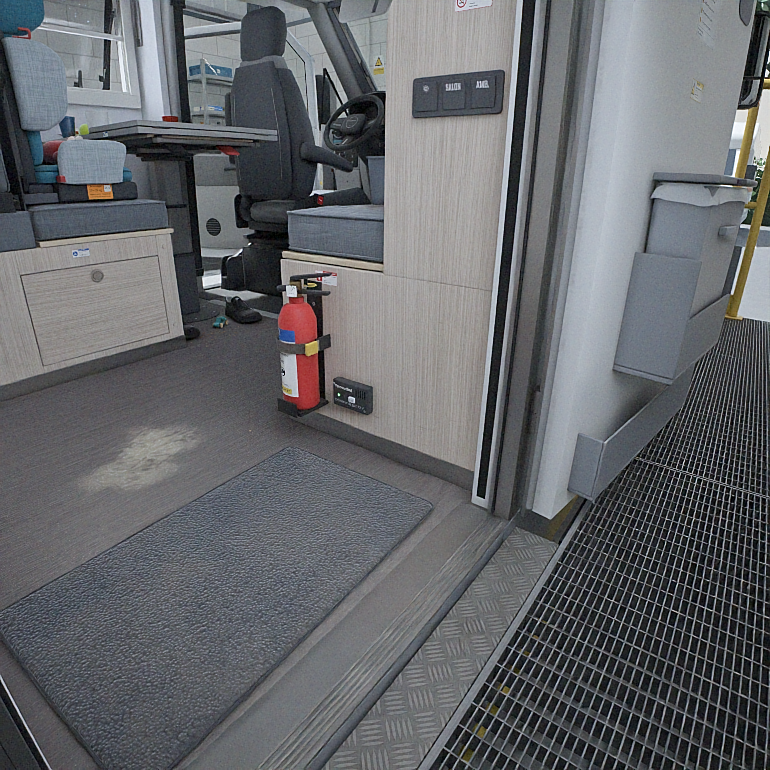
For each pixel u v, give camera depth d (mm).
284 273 1109
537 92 636
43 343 1381
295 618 676
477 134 752
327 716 551
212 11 5545
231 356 1681
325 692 578
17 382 1347
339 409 1139
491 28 688
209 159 3282
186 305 2116
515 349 774
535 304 732
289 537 831
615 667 615
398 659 630
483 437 878
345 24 2670
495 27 684
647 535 859
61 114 1289
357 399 1059
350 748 522
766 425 1250
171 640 635
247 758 504
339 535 837
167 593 710
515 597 726
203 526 852
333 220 1006
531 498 880
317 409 1186
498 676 609
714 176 695
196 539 821
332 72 5817
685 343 806
